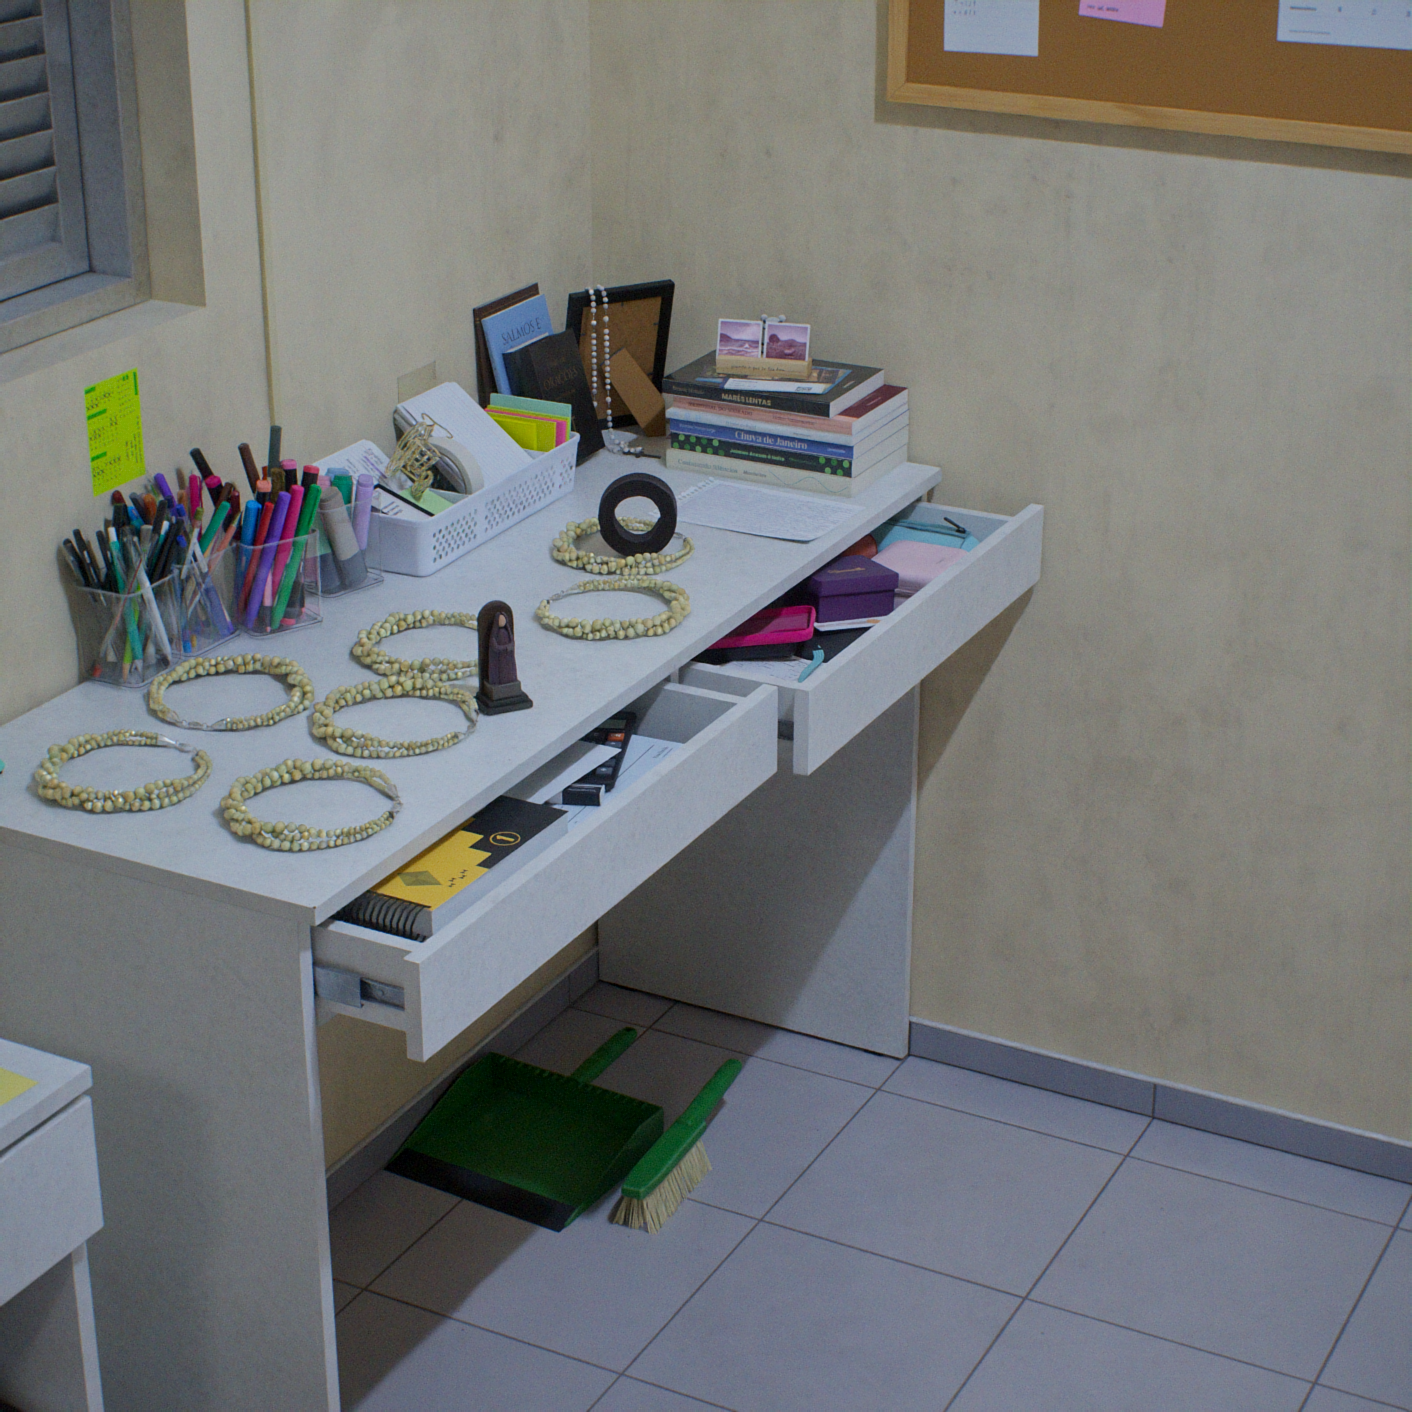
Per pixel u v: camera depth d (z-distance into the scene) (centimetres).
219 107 254.8
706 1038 343.1
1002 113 291.7
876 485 302.7
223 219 258.4
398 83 279.8
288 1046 216.9
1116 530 302.3
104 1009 225.4
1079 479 302.3
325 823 224.1
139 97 253.7
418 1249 301.1
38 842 222.2
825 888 334.0
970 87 290.9
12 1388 202.4
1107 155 287.8
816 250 307.6
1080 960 323.8
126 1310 237.5
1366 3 268.5
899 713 320.4
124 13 250.0
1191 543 298.7
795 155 304.7
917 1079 334.1
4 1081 186.9
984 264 298.7
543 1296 293.2
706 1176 314.5
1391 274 278.2
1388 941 304.2
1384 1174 313.8
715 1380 279.9
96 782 231.3
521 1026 339.6
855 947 334.9
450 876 222.0
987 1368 281.8
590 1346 285.1
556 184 311.3
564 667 254.6
